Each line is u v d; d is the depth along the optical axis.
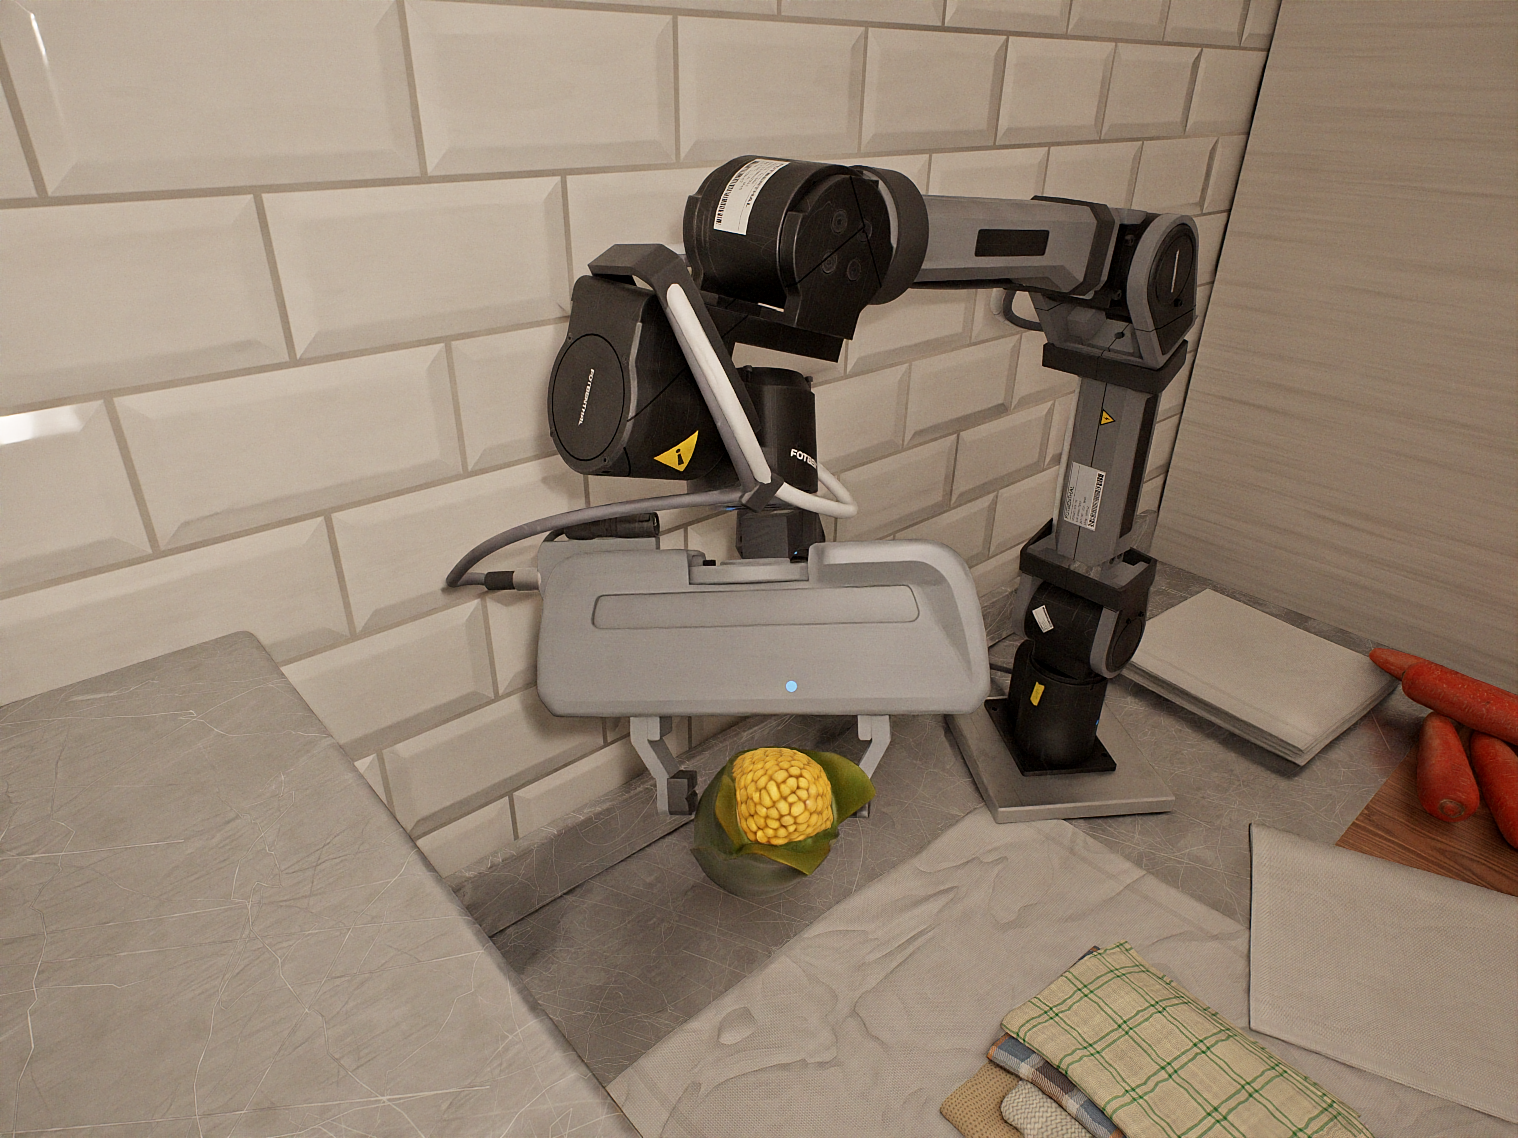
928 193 0.679
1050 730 0.756
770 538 0.448
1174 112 0.861
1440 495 0.931
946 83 0.651
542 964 0.614
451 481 0.509
